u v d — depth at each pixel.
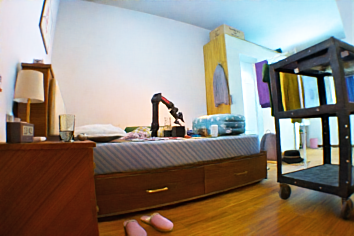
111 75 2.777
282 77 1.920
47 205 0.611
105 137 1.269
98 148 1.187
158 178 1.344
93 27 2.688
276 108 1.407
